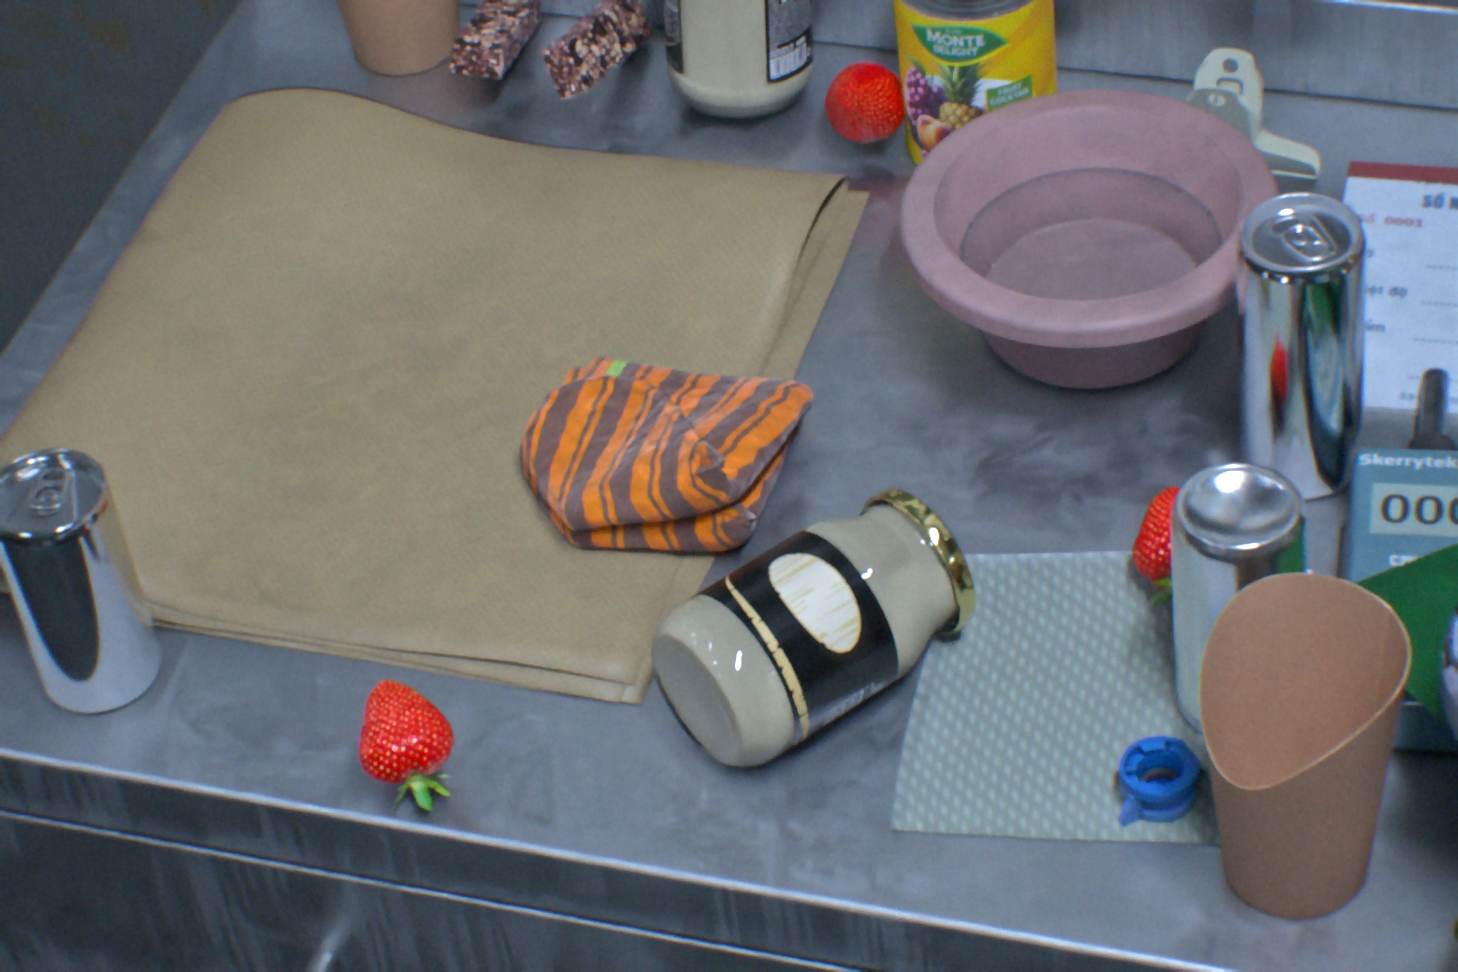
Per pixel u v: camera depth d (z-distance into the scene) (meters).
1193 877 1.411
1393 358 1.611
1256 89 1.705
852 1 1.810
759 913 1.440
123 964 1.620
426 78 1.852
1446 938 1.375
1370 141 1.730
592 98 1.824
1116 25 1.768
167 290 1.699
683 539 1.560
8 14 2.032
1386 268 1.656
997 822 1.442
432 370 1.680
